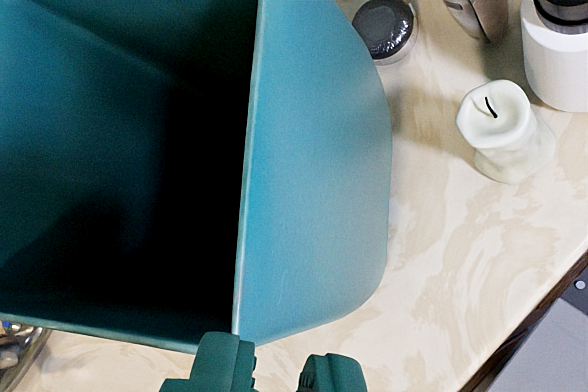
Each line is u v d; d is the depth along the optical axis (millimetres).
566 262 418
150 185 437
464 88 473
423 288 468
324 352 503
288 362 519
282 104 249
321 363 106
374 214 397
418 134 487
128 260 419
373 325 485
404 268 478
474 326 445
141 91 430
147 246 434
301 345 515
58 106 369
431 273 467
